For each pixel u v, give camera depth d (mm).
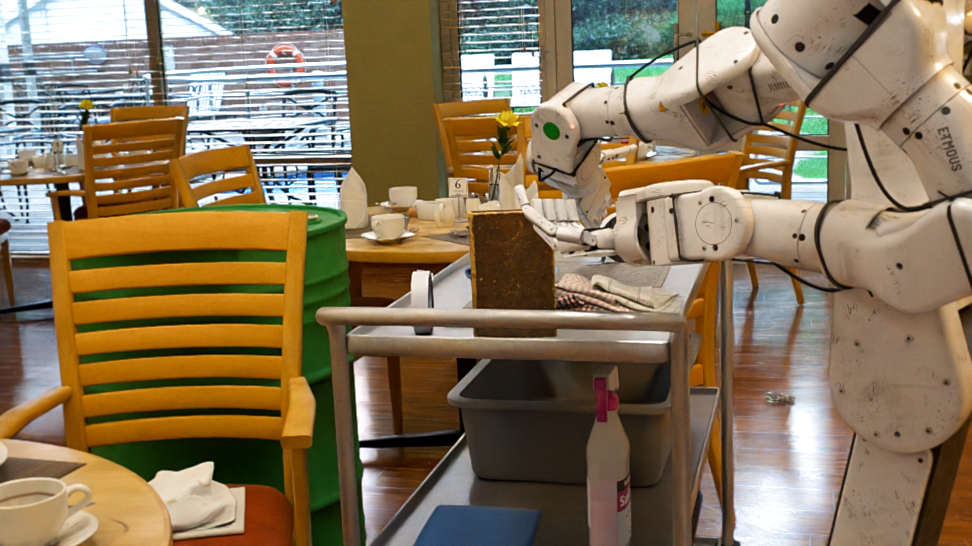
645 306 1838
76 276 2268
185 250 2312
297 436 1962
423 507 1993
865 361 1388
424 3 6615
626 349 1608
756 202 1348
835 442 3745
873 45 1149
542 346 1637
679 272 2136
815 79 1220
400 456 3792
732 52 1673
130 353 2429
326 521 2594
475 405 2038
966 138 1135
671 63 9361
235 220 2289
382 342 1695
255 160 7252
